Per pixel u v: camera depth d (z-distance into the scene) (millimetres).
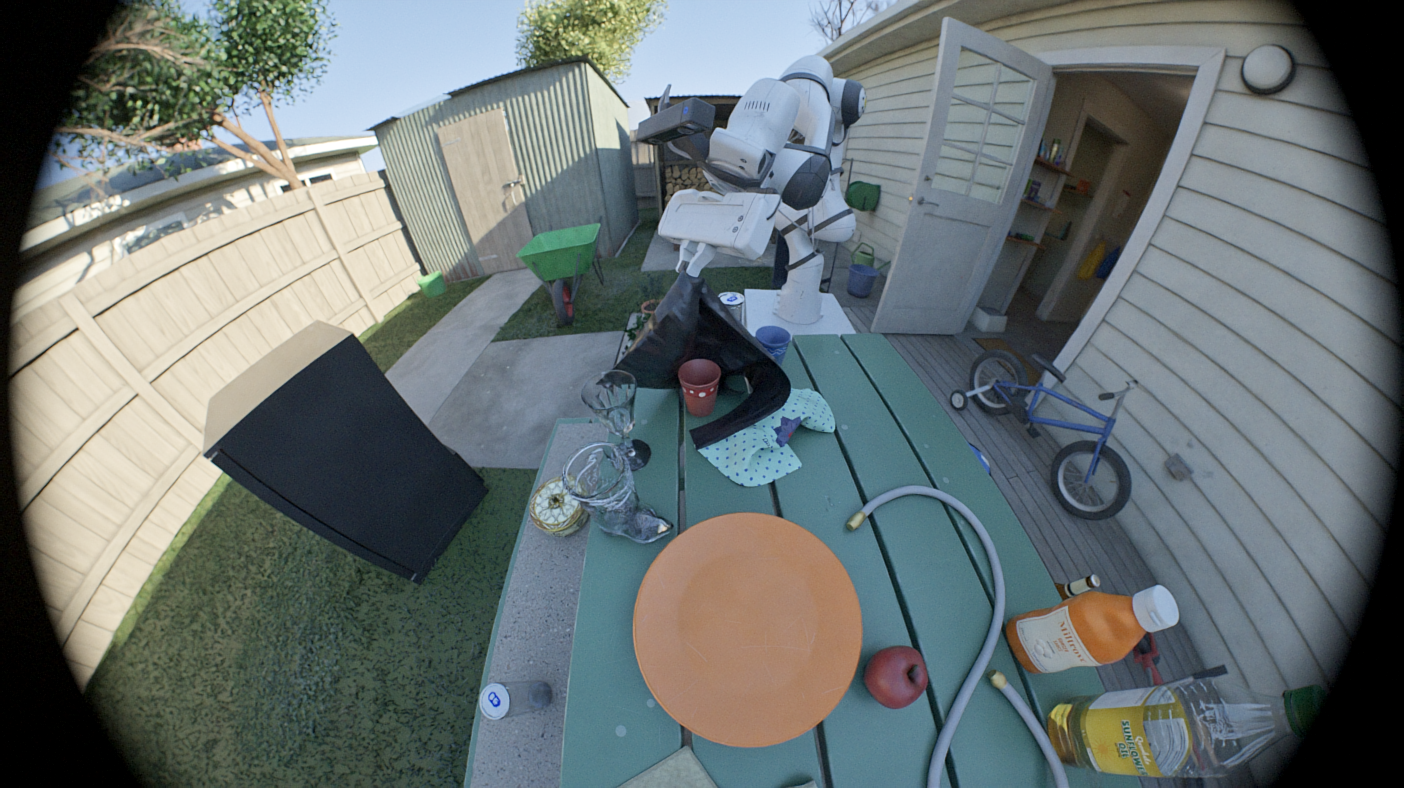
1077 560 739
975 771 134
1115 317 851
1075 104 1023
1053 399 1254
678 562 335
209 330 833
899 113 2182
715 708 214
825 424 512
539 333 2173
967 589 294
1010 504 1007
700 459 491
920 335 2090
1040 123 1005
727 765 185
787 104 307
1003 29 904
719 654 259
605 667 261
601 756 187
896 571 332
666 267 3161
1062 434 1188
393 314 2829
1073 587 311
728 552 350
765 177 342
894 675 201
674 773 178
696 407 538
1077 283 2077
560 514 633
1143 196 1314
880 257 3046
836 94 493
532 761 289
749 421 513
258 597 514
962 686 205
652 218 5390
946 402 1529
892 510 401
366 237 2356
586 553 368
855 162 3182
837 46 2128
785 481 454
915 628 273
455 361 1952
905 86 1974
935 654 244
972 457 456
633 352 430
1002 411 1315
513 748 299
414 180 2511
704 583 321
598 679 250
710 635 275
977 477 424
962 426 1384
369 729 384
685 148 312
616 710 226
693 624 285
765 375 579
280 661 395
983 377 1692
